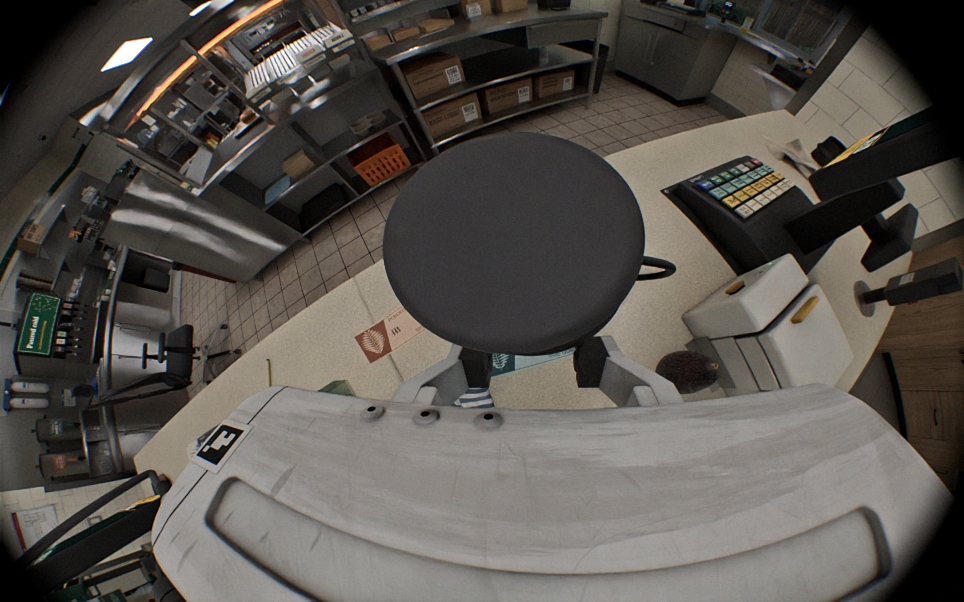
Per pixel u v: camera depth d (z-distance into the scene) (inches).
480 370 3.65
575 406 12.45
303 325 17.24
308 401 2.60
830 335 5.24
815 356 5.40
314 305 17.37
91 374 40.14
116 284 51.24
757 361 7.40
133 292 59.84
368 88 37.61
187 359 49.11
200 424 18.63
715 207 10.82
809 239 7.53
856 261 8.04
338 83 29.28
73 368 31.94
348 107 40.23
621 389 2.91
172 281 82.35
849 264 8.35
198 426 18.69
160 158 79.20
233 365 18.52
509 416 2.12
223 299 73.80
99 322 42.51
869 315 6.93
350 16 25.54
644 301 12.72
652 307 12.55
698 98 47.72
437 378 3.29
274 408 2.52
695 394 10.98
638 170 14.33
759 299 6.96
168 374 43.20
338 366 15.86
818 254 7.99
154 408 52.28
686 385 8.82
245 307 69.03
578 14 24.45
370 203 65.09
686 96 46.25
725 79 35.56
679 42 29.23
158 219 29.55
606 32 42.38
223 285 75.69
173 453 19.58
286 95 33.98
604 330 12.94
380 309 16.02
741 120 12.92
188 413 19.53
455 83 42.70
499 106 52.73
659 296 12.57
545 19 25.80
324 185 58.40
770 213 9.27
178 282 86.63
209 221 38.99
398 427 2.14
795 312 6.06
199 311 77.75
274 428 2.21
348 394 15.29
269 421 2.31
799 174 10.64
